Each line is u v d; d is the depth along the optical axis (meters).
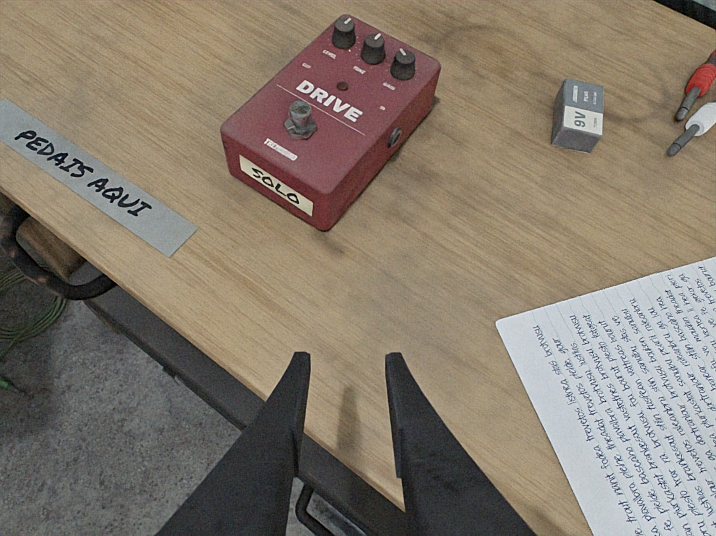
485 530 0.084
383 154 0.312
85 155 0.317
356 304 0.285
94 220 0.298
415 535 0.093
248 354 0.268
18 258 0.363
